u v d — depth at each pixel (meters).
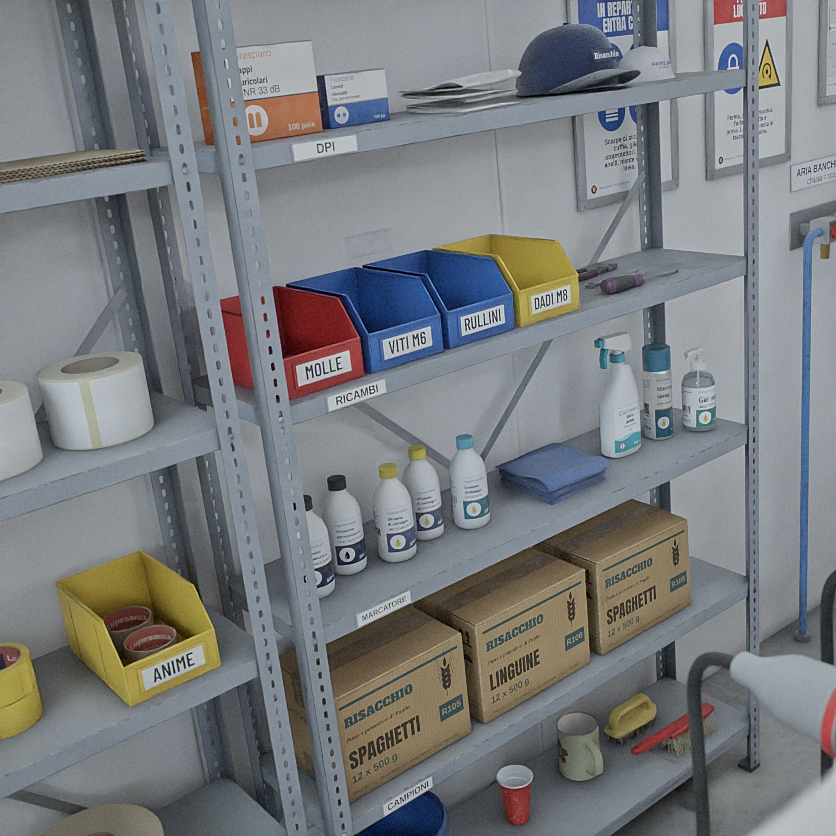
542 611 2.136
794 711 0.809
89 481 1.455
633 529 2.347
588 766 2.479
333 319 1.756
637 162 2.473
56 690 1.654
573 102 1.870
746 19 2.147
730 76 2.116
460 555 1.948
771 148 2.773
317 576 1.829
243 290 1.560
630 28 2.376
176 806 1.961
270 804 2.121
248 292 1.550
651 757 2.549
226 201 1.525
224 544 1.939
